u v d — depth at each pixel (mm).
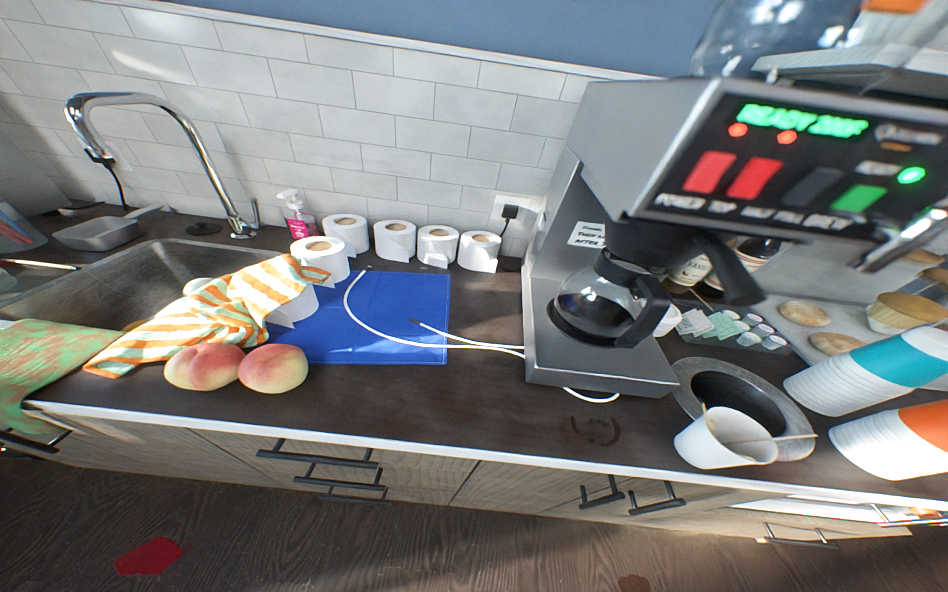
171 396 410
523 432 430
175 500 933
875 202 234
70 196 819
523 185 701
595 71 531
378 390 456
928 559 1054
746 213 249
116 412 386
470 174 690
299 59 552
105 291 629
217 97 610
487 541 945
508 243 828
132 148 704
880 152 208
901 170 216
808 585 953
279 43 537
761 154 215
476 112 595
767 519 717
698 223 261
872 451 436
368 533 925
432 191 729
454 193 729
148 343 452
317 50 540
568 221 546
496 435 421
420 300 646
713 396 626
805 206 241
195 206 813
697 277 753
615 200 315
